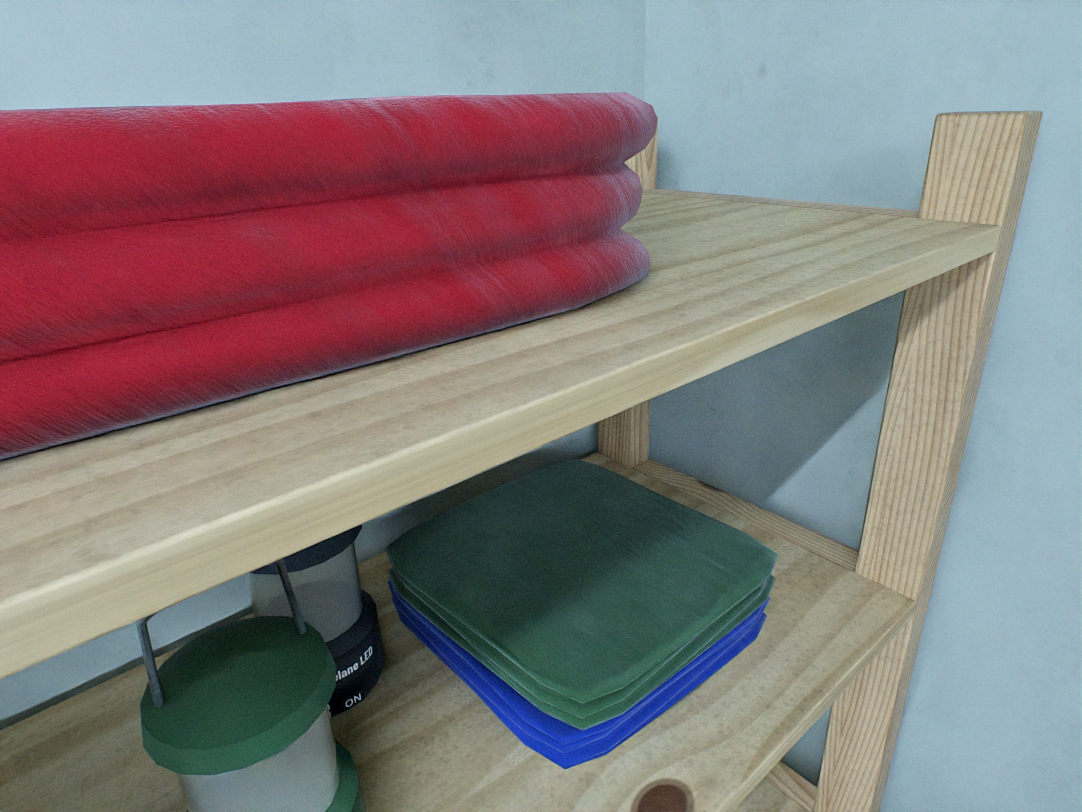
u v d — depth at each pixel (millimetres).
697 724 552
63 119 206
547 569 623
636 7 842
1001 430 684
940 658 804
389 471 219
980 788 813
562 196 327
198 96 564
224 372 245
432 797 502
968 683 787
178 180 223
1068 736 720
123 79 529
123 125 213
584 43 806
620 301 372
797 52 729
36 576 167
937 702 823
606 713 499
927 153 663
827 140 731
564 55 792
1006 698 759
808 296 368
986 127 522
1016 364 658
